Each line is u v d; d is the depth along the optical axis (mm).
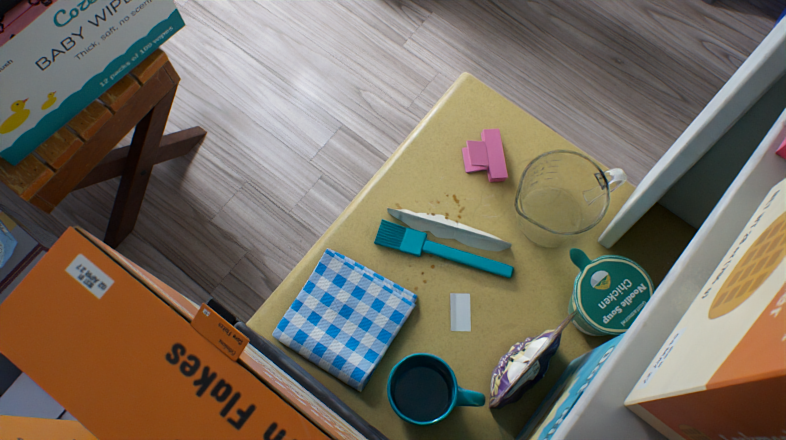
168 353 356
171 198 2006
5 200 2014
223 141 2055
